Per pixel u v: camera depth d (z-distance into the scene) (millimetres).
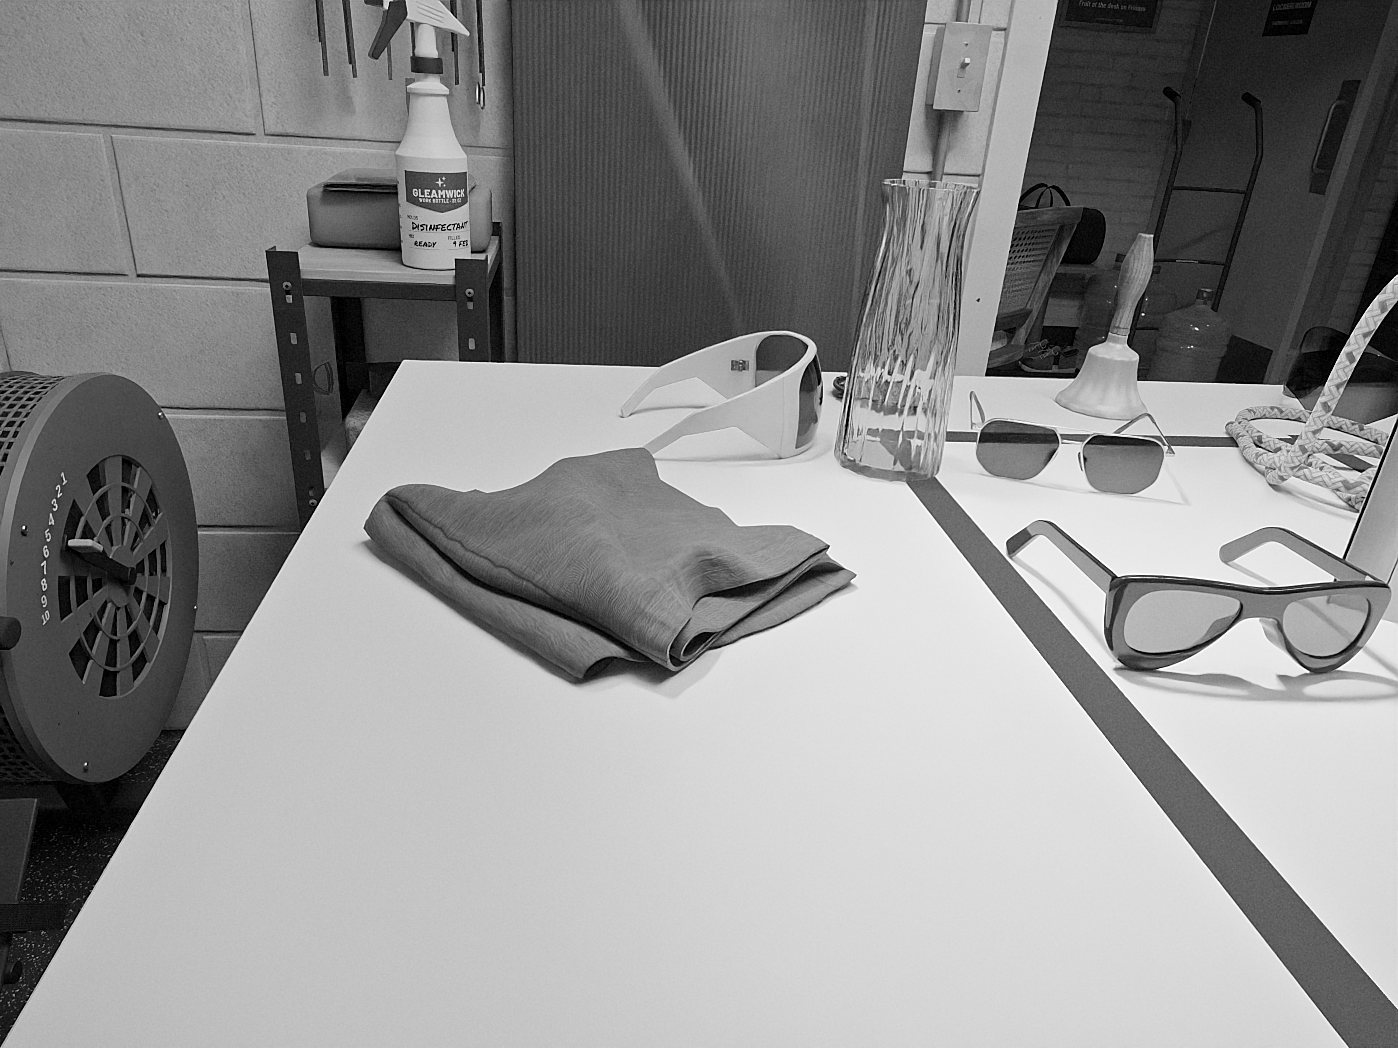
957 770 405
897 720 435
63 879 1416
